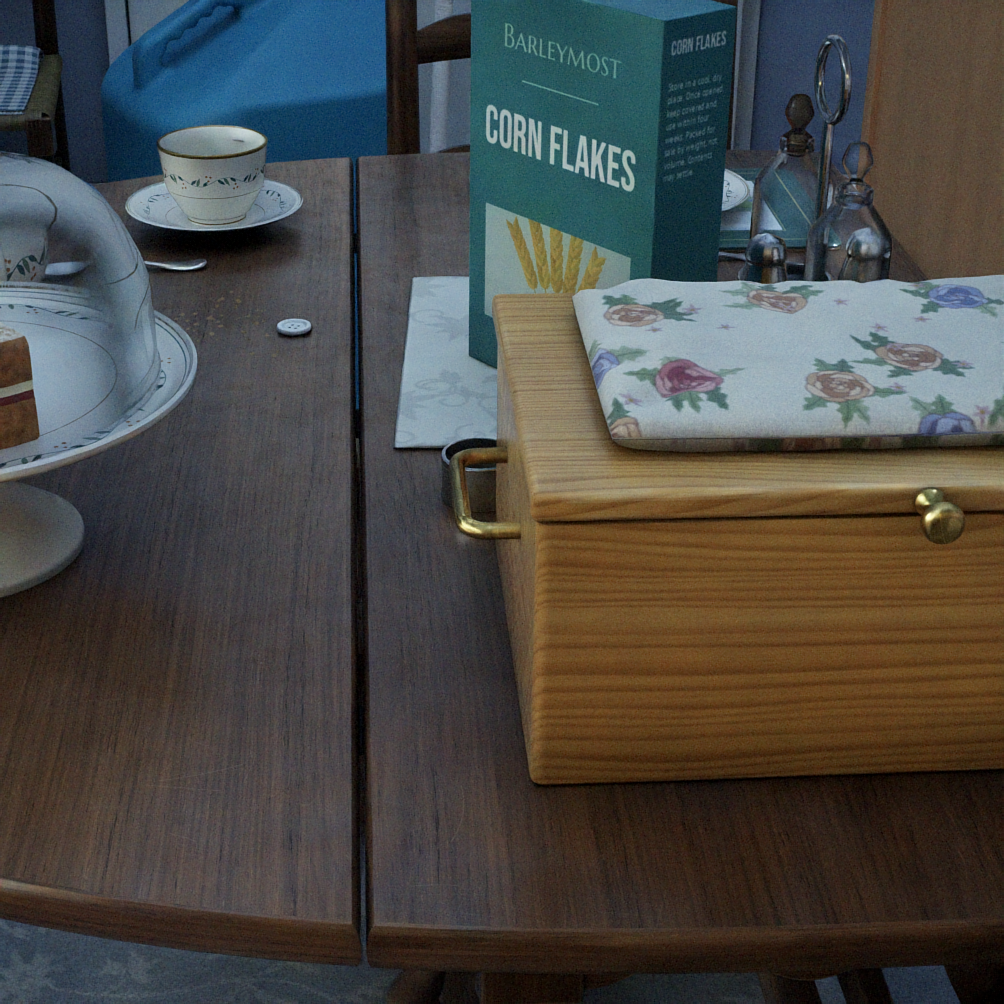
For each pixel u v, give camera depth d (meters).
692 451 0.793
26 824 0.802
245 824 0.804
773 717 0.821
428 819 0.808
